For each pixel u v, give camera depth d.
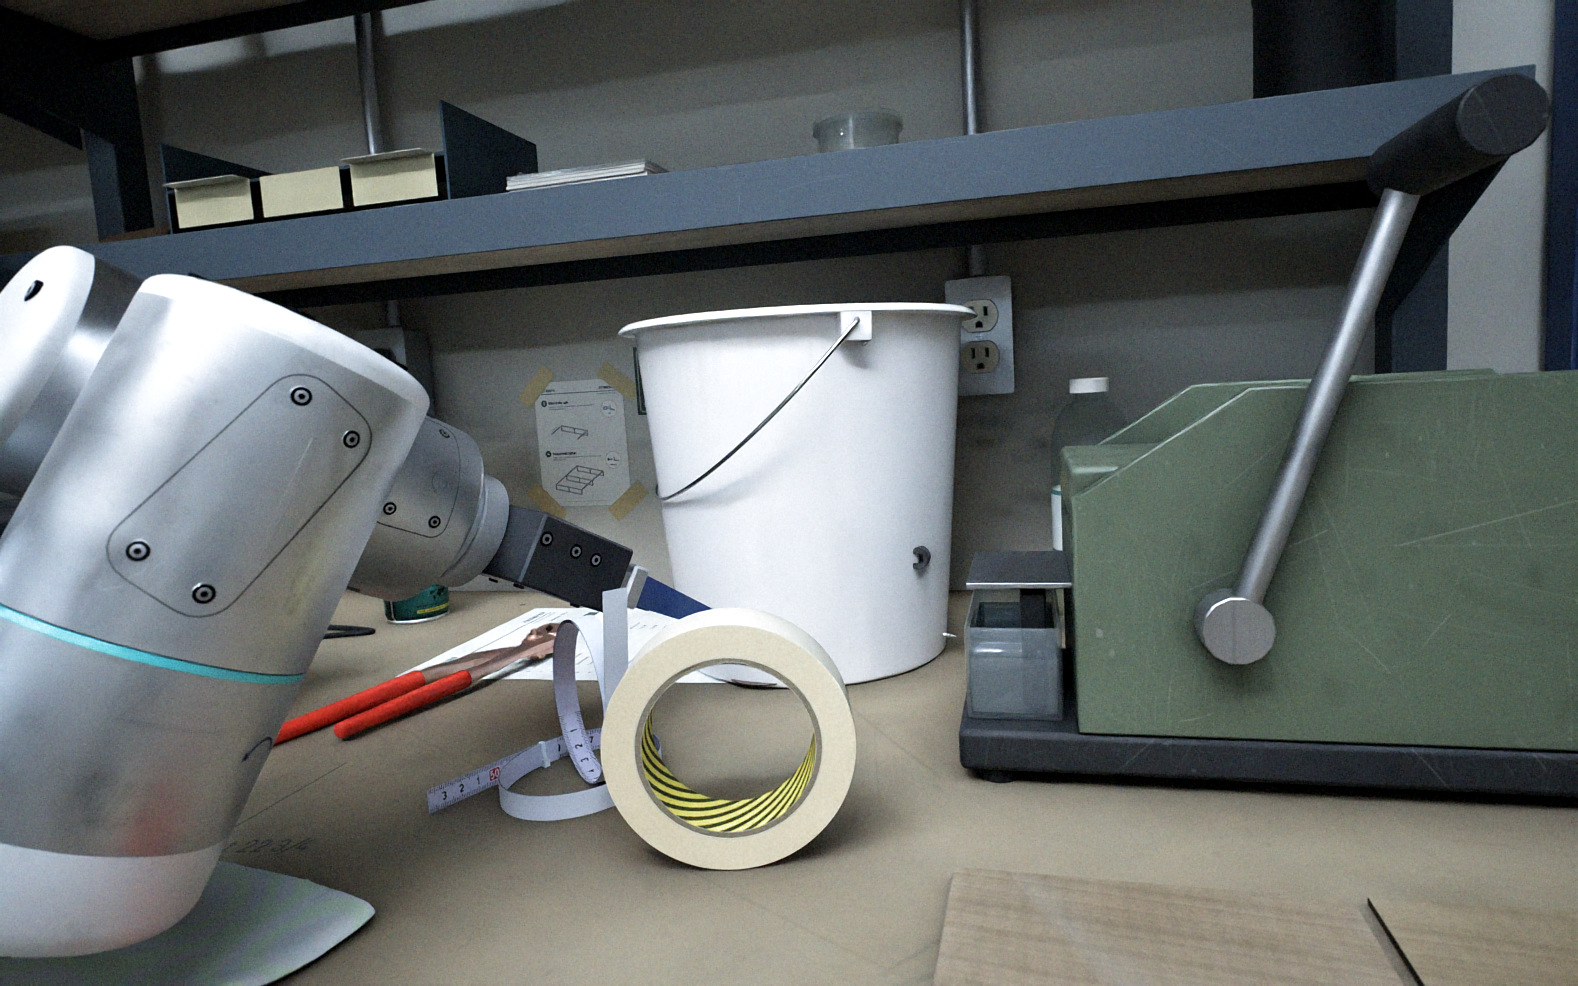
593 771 0.501
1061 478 0.553
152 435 0.272
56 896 0.257
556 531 0.471
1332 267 0.784
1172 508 0.419
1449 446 0.389
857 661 0.620
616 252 0.839
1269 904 0.330
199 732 0.279
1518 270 0.751
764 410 0.585
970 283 0.815
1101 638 0.434
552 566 0.471
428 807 0.461
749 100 0.890
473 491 0.446
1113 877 0.368
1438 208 0.615
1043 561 0.521
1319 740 0.416
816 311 0.559
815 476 0.591
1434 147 0.321
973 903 0.342
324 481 0.297
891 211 0.717
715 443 0.602
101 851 0.263
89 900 0.262
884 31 0.851
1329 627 0.409
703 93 0.901
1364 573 0.403
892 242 0.799
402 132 0.987
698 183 0.627
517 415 0.994
